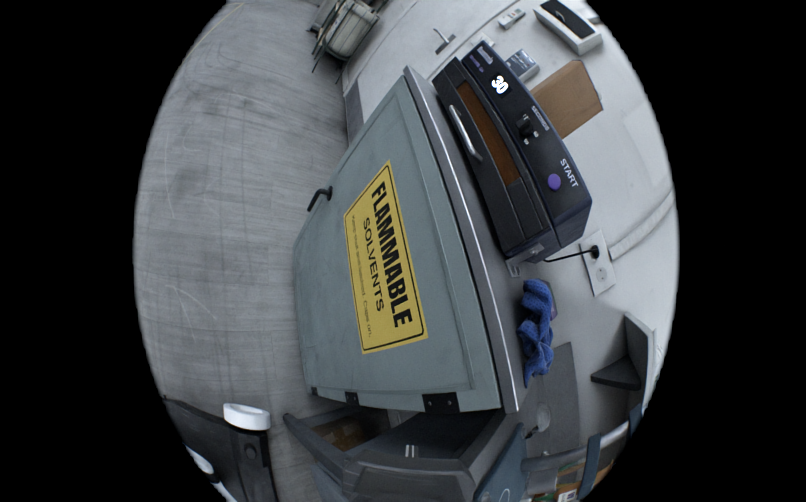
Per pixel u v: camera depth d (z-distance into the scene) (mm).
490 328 242
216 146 775
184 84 522
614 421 279
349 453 411
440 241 309
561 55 474
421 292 331
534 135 271
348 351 483
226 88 863
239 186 853
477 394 245
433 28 985
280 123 1164
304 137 1286
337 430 670
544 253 411
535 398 410
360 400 438
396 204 388
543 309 233
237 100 929
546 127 255
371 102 1400
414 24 1125
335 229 569
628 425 101
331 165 1387
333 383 541
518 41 606
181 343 430
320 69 1697
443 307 299
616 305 379
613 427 272
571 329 485
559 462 191
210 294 614
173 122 496
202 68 663
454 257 292
